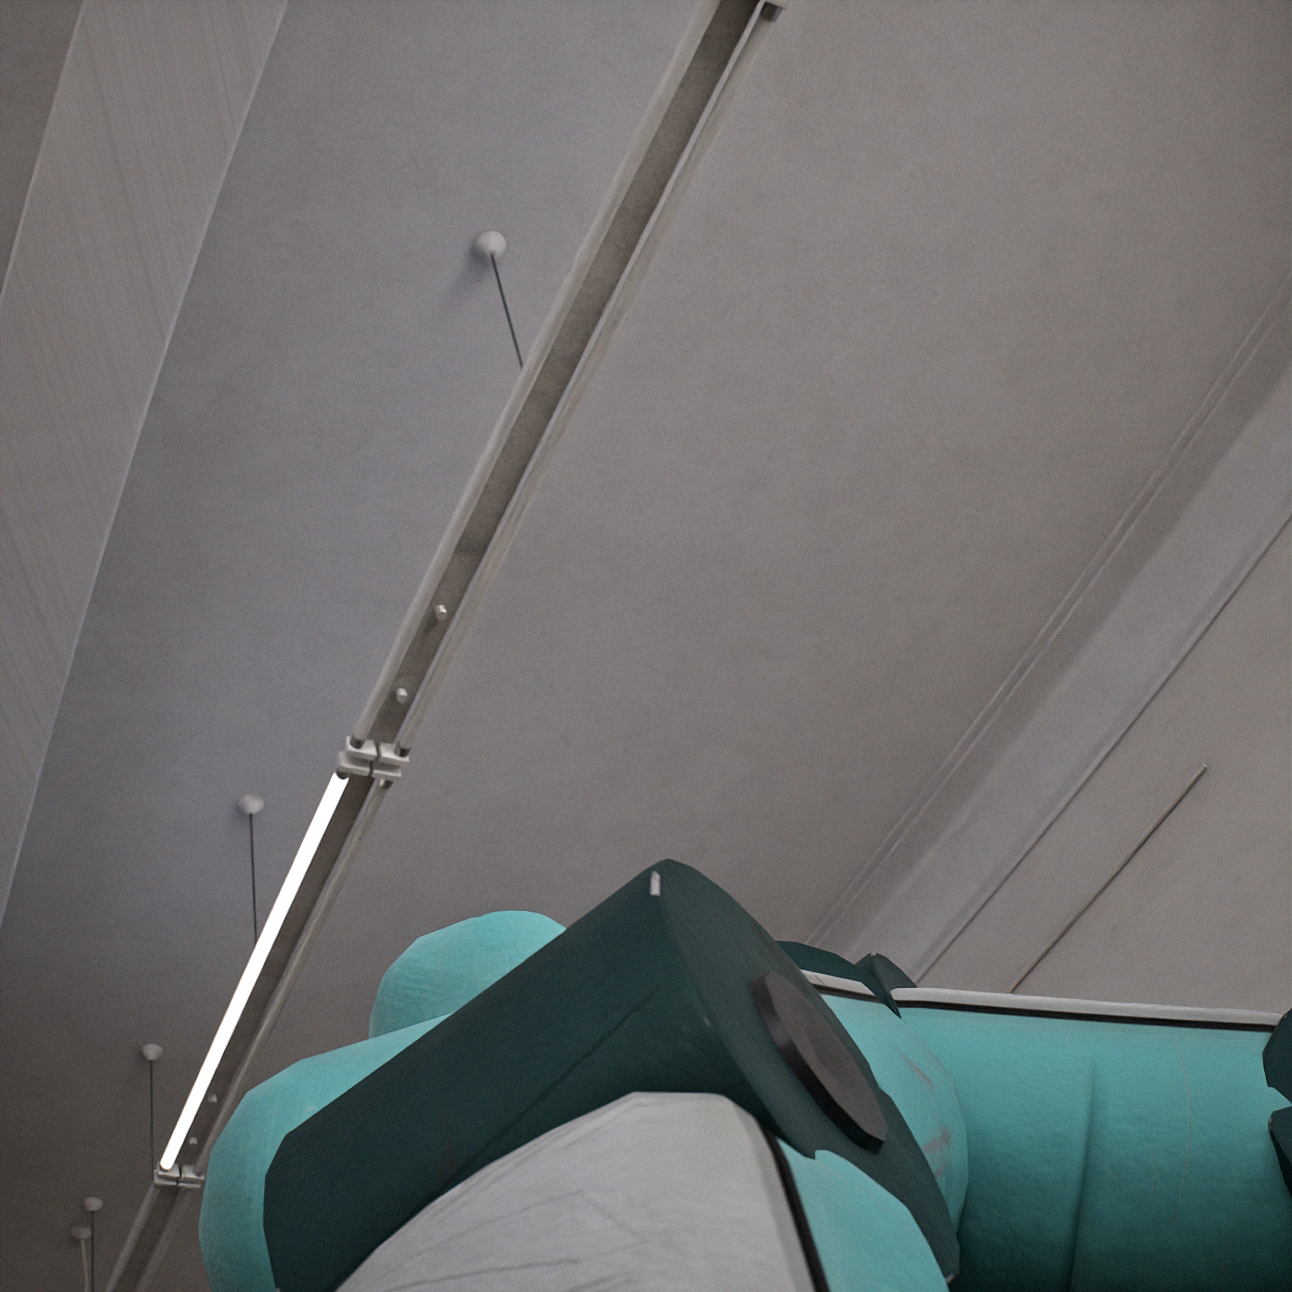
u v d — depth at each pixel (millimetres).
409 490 3242
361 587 3382
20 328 2516
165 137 2356
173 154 2377
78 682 3411
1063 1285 70
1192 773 3554
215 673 3464
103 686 3431
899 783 4117
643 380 3170
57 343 2548
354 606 3412
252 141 2697
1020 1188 71
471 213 2867
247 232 2809
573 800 3930
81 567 2848
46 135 2317
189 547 3234
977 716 4003
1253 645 3459
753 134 2859
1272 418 3438
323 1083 78
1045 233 3101
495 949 119
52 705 3047
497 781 3838
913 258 3090
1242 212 3142
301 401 3060
